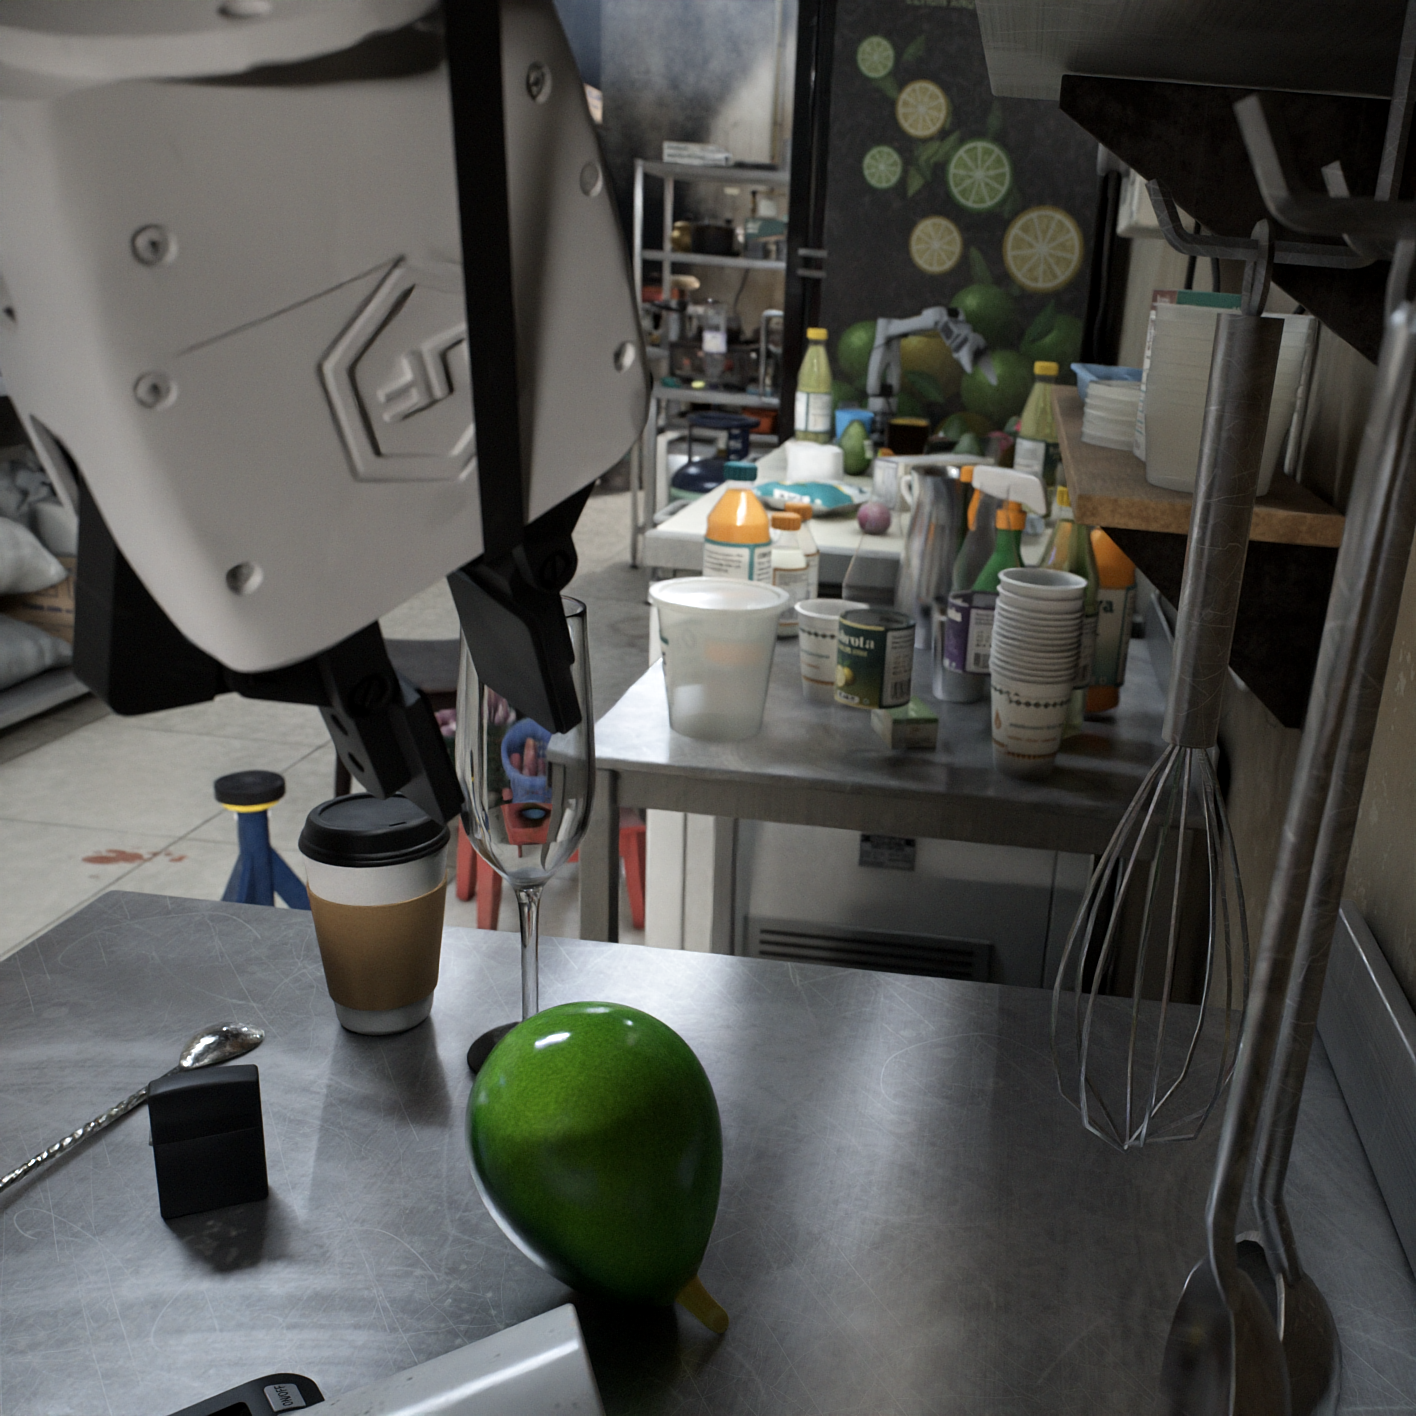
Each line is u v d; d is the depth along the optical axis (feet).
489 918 8.128
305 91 0.626
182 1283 1.617
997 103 9.027
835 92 9.069
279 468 0.710
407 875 2.052
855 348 9.561
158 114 0.586
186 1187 1.715
